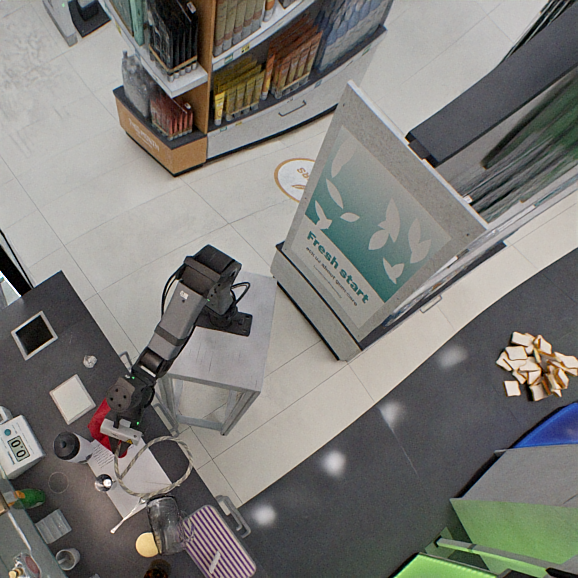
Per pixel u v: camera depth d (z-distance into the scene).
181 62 1.534
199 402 1.997
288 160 2.296
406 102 2.395
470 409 1.988
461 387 2.011
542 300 2.113
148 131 2.013
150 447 1.038
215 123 1.950
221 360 1.065
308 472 1.938
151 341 0.777
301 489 1.924
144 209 2.205
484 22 2.471
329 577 1.848
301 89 2.017
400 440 1.960
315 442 1.962
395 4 2.521
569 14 0.880
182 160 2.084
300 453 1.953
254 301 1.094
